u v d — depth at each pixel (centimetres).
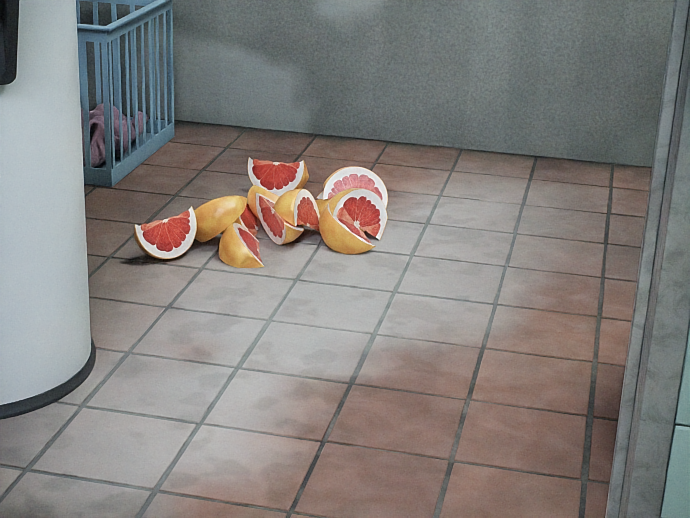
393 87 263.0
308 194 212.5
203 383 164.5
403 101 263.6
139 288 191.9
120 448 148.8
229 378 166.4
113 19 258.0
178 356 171.4
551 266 205.9
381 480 144.4
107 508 137.2
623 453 102.6
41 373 156.1
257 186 216.6
